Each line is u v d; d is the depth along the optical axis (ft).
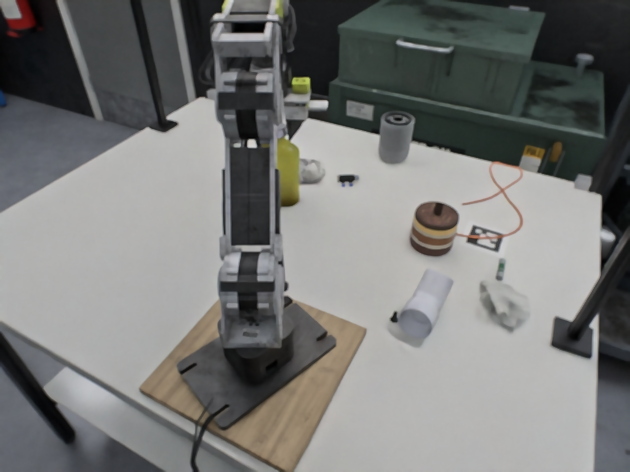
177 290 2.568
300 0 6.040
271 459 1.795
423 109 4.223
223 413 1.911
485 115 3.989
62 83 9.485
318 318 2.355
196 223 3.043
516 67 3.684
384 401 2.048
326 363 2.144
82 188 3.360
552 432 1.936
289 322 2.027
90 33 8.235
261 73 1.751
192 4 4.034
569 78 4.649
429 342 2.302
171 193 3.315
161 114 4.016
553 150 3.774
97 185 3.392
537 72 4.772
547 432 1.936
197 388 2.001
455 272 2.697
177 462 3.421
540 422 1.971
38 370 4.876
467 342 2.303
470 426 1.957
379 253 2.823
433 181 3.465
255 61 2.422
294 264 2.741
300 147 3.860
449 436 1.922
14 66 9.923
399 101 4.287
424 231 2.705
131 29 7.723
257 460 1.840
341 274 2.678
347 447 1.884
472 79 3.902
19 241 2.887
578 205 3.237
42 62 9.379
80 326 2.363
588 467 1.821
